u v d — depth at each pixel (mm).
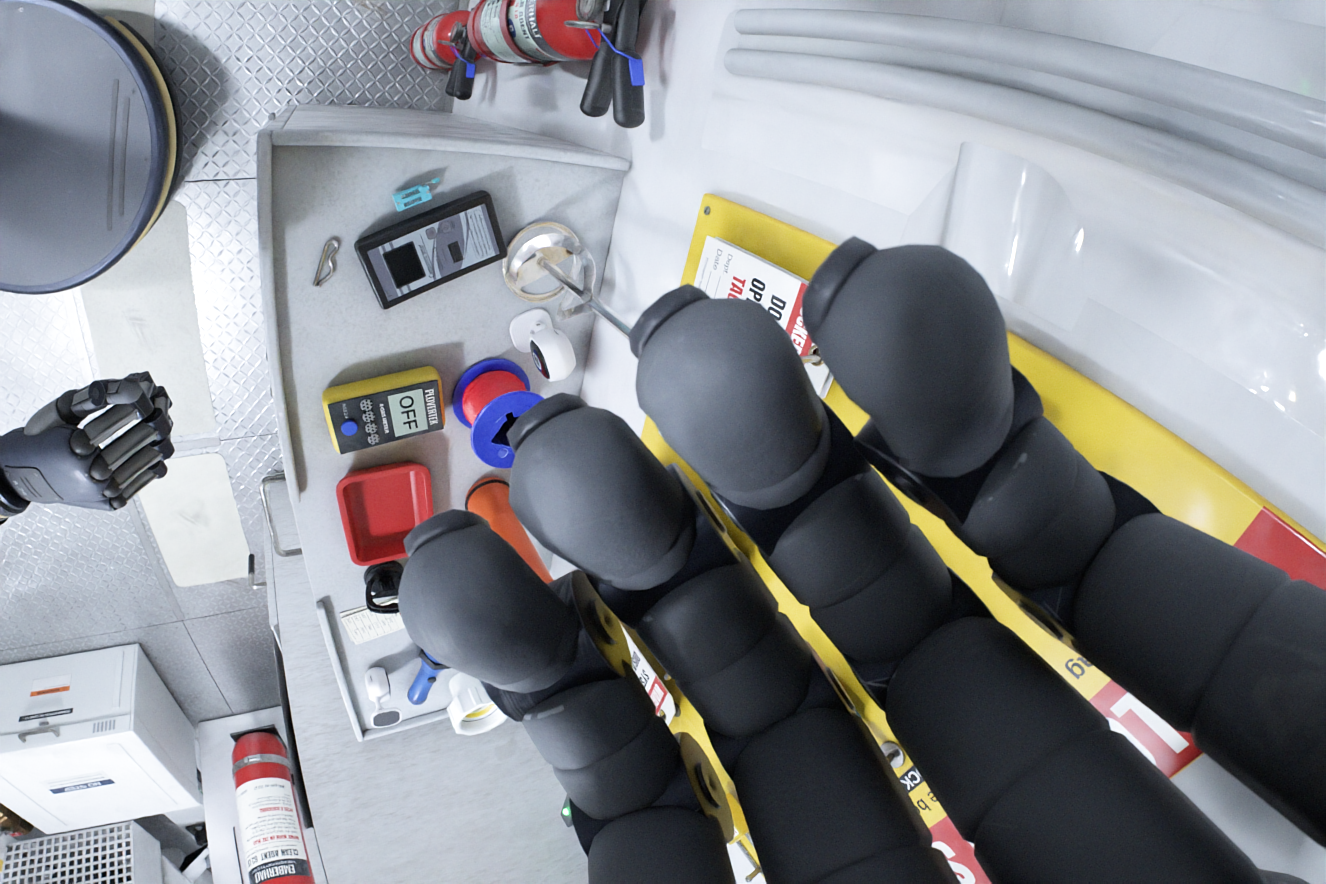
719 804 60
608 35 410
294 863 1298
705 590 58
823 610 54
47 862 1143
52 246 642
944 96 202
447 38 752
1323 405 134
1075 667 234
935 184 279
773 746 54
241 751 1520
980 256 257
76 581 1178
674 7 438
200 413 1196
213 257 1026
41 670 1169
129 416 271
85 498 267
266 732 1663
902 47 218
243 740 1557
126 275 922
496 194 494
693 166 459
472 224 476
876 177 311
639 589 58
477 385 584
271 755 1559
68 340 903
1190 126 127
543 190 515
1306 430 143
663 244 512
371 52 963
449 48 766
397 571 680
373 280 456
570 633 55
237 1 752
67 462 244
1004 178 220
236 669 1700
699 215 446
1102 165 164
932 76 204
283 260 420
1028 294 246
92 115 579
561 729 56
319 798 773
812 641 402
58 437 240
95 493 267
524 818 851
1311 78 112
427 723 959
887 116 256
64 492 257
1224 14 131
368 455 581
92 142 602
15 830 1089
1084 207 208
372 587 671
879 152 304
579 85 603
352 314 485
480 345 582
